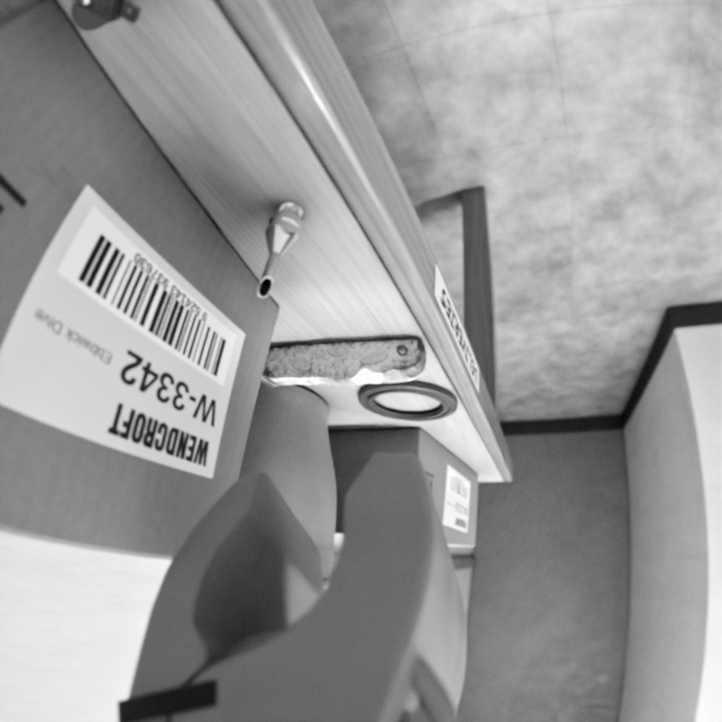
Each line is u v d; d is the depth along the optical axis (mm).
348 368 255
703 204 840
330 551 308
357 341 265
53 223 94
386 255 185
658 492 1444
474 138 844
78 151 99
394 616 75
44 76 79
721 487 922
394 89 758
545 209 999
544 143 818
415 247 196
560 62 632
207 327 170
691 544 1000
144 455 131
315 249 187
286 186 153
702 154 712
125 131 117
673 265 1075
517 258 1194
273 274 148
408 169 956
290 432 315
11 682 196
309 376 262
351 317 239
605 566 1886
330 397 369
